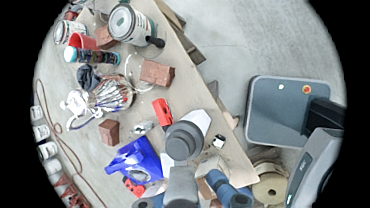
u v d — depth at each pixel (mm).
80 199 2363
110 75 411
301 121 798
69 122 385
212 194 408
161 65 441
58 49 1752
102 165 1899
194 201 71
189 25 1135
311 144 296
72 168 2262
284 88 796
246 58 1053
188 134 300
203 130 358
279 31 939
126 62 536
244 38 1027
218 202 1173
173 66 479
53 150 2236
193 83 469
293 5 862
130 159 461
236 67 1090
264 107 855
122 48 529
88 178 2130
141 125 505
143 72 453
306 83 749
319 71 901
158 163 554
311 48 889
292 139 835
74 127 421
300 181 287
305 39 891
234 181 495
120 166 487
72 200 2354
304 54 915
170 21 620
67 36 487
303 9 843
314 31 854
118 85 460
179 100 498
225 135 471
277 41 958
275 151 1007
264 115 864
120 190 1892
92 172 2039
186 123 313
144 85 531
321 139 269
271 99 833
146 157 527
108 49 552
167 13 599
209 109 470
